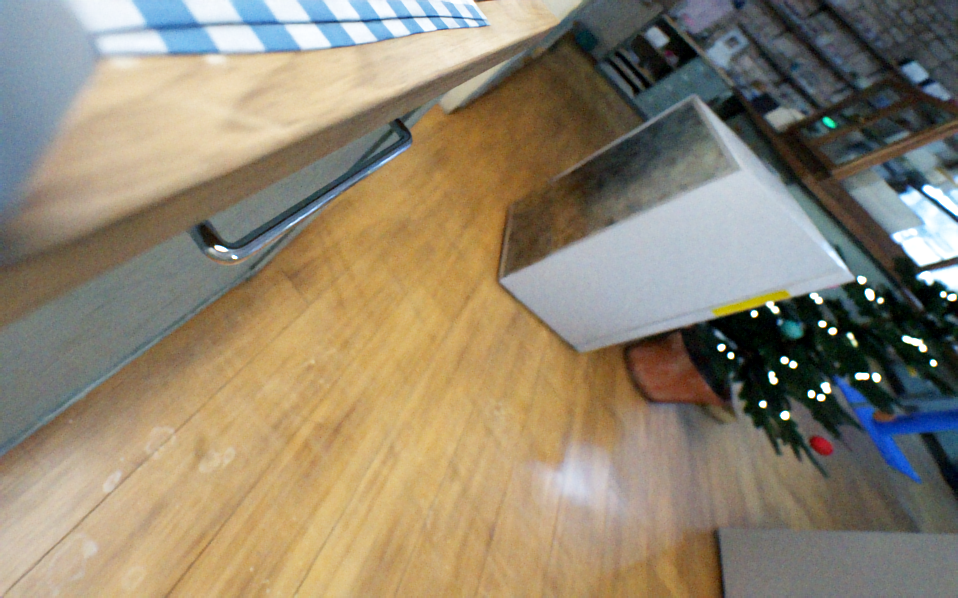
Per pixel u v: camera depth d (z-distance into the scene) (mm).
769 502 1762
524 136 2494
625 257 1269
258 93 116
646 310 1345
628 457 1412
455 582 877
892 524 2383
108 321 336
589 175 1547
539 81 3326
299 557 751
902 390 4362
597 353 1653
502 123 2419
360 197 1376
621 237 1238
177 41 108
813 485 2087
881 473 2757
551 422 1298
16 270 67
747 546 1352
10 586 555
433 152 1798
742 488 1704
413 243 1398
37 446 642
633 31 5097
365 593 777
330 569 767
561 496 1160
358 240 1264
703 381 1478
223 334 891
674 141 1297
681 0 4668
